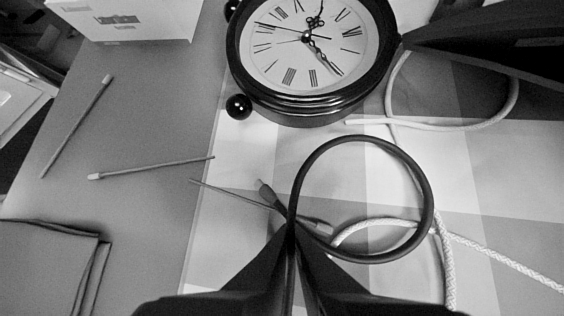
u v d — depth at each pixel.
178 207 0.149
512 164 0.126
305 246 0.086
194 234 0.140
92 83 0.203
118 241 0.148
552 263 0.108
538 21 0.063
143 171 0.163
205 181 0.151
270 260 0.076
